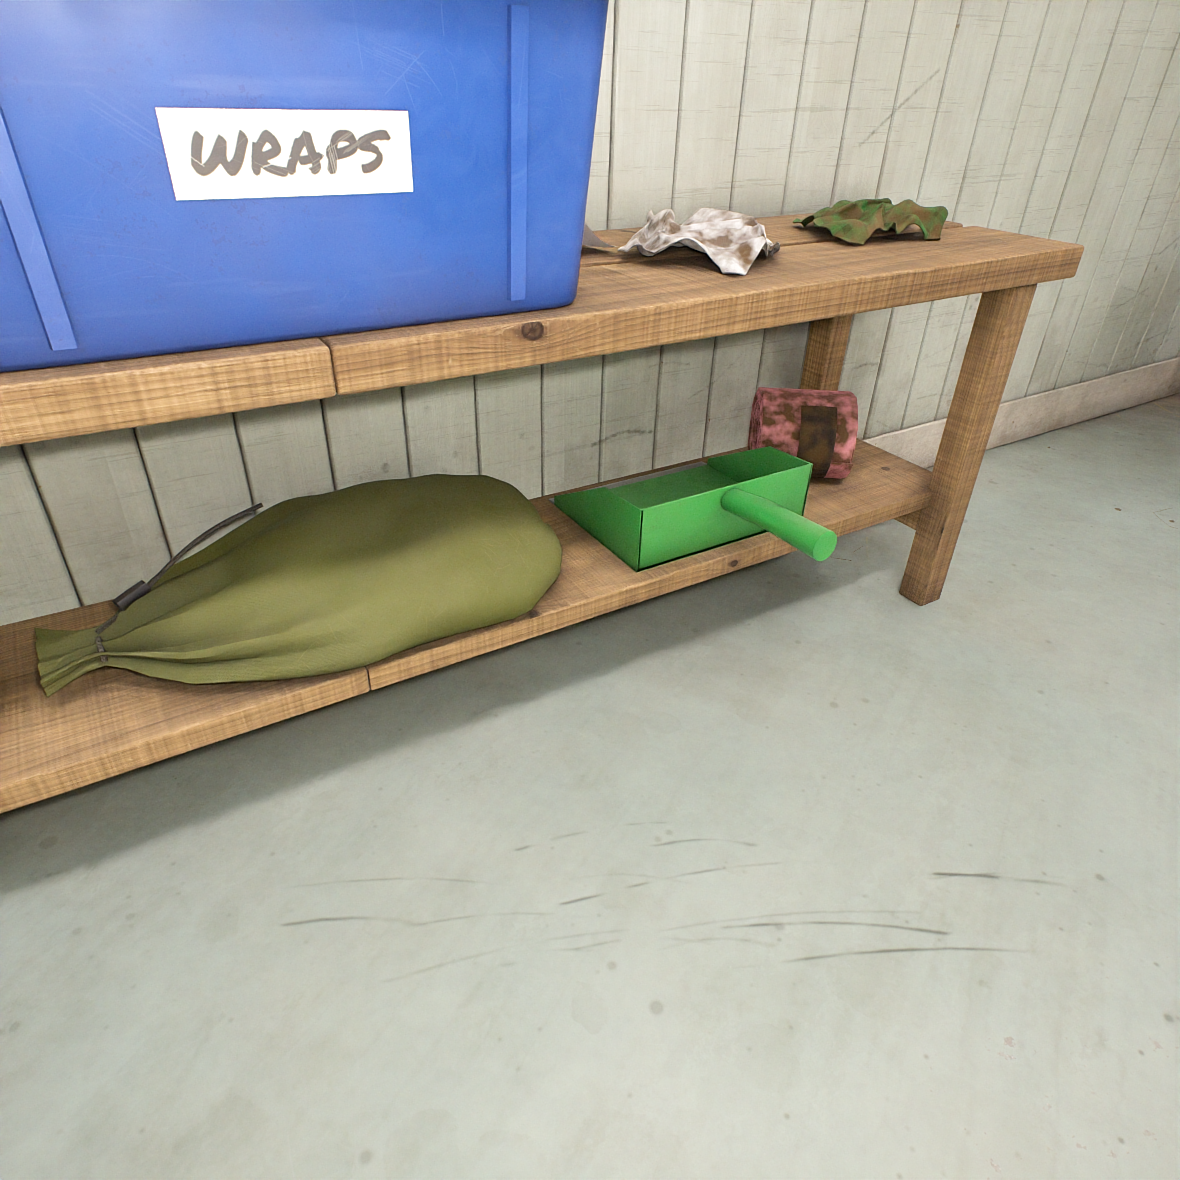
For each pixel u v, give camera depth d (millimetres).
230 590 680
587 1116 576
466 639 766
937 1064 614
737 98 967
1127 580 1208
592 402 1061
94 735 645
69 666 652
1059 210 1380
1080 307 1549
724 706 945
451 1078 595
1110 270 1543
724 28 918
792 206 1083
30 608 820
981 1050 624
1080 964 687
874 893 737
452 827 785
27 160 428
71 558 818
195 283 496
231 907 707
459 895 722
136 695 686
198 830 775
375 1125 569
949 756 887
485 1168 549
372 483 848
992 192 1274
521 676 980
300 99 475
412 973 661
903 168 1154
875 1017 642
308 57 467
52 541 802
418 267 561
